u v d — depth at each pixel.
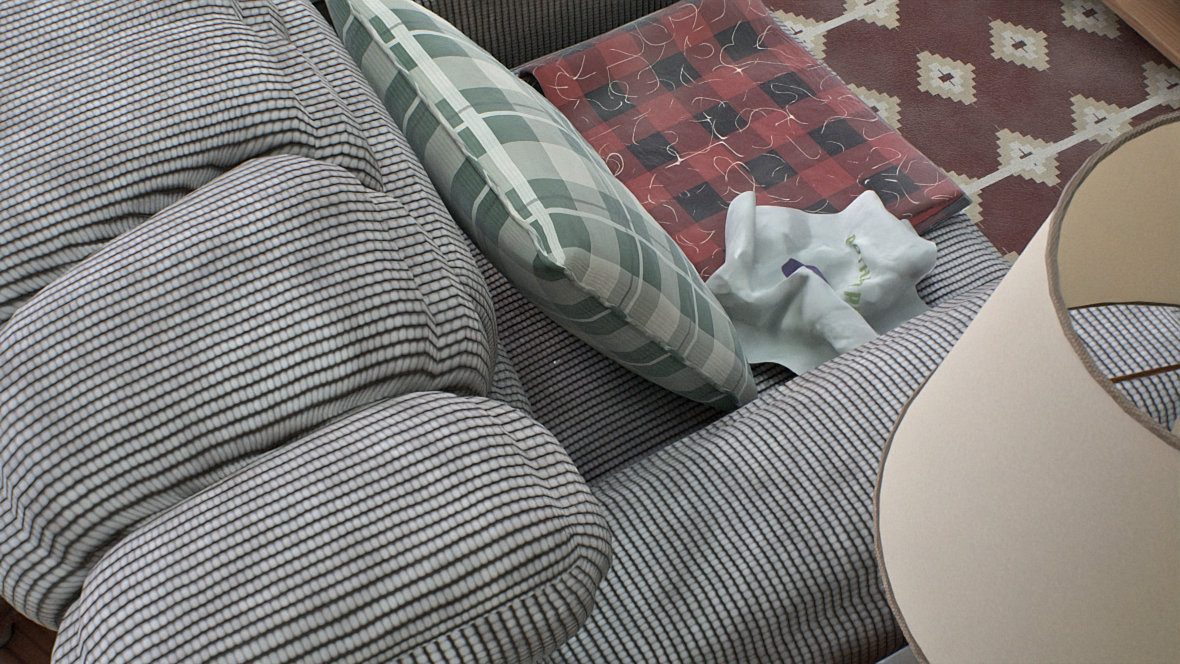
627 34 1.923
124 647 1.024
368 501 1.071
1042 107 2.558
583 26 2.027
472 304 1.215
